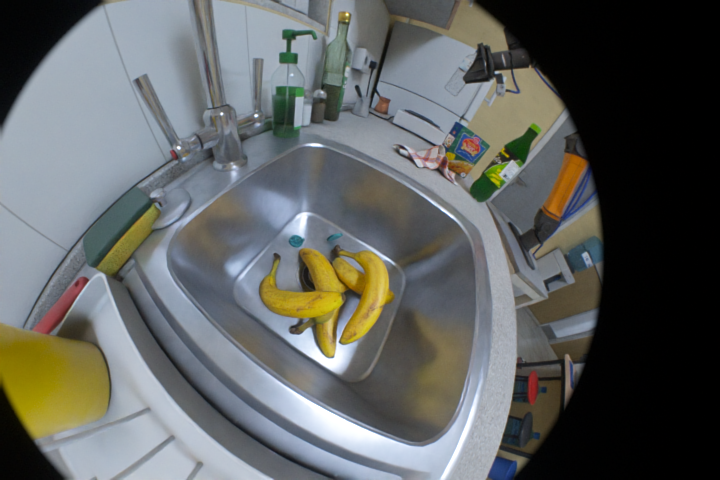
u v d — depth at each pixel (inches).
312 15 5.53
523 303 8.17
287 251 12.92
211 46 2.53
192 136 4.98
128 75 2.34
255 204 9.02
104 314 3.50
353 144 10.31
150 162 6.03
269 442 2.55
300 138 9.87
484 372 2.68
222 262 9.13
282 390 3.15
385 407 4.73
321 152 9.90
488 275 4.83
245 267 11.86
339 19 4.64
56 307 2.50
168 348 3.58
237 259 10.42
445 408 2.78
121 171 4.89
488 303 4.10
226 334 3.85
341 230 14.22
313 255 10.56
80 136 2.32
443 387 3.52
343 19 4.53
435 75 12.54
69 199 3.09
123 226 3.97
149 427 2.09
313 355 9.19
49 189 2.05
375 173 8.81
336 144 9.67
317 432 2.58
